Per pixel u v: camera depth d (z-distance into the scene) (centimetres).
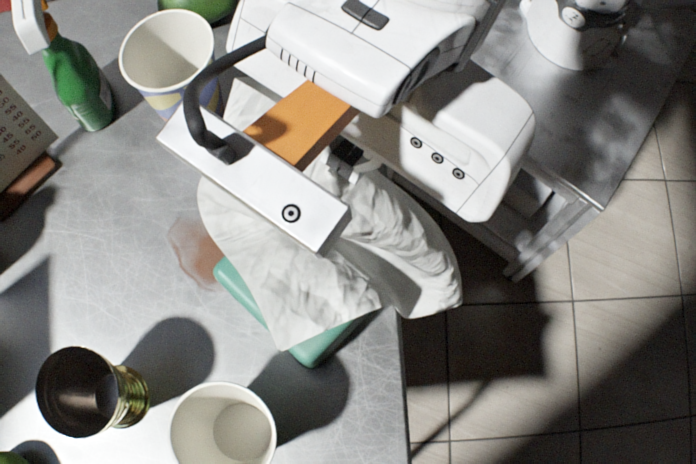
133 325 65.0
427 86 33.1
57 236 67.7
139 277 66.5
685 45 95.7
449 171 36.3
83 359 56.5
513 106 34.1
